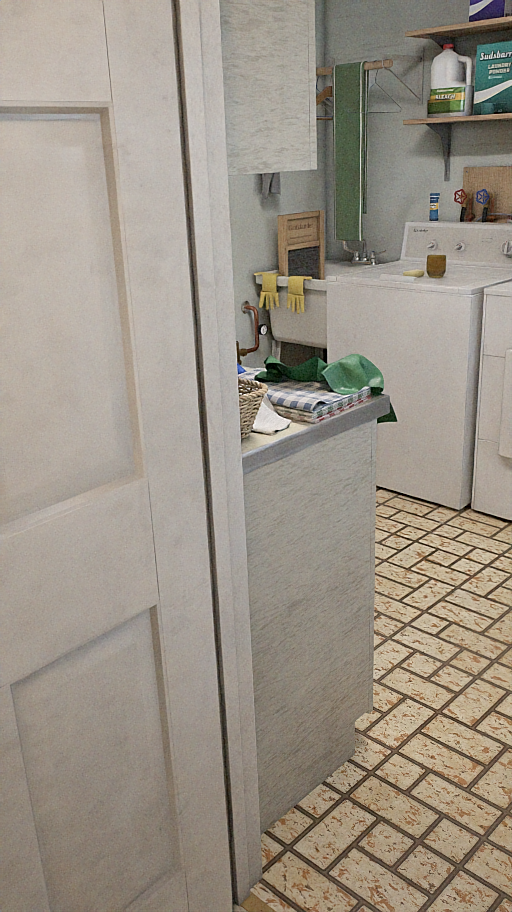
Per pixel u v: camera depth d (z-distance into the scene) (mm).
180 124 1133
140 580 1206
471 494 3384
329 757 1968
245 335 4107
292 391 1772
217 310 1262
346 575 1844
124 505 1151
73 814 1209
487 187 3660
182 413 1198
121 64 994
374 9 3816
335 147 3827
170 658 1293
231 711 1495
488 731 2115
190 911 1481
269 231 4067
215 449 1311
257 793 1634
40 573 1065
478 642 2490
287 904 1656
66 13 926
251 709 1557
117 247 1056
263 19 1307
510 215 3602
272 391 1726
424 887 1681
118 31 981
